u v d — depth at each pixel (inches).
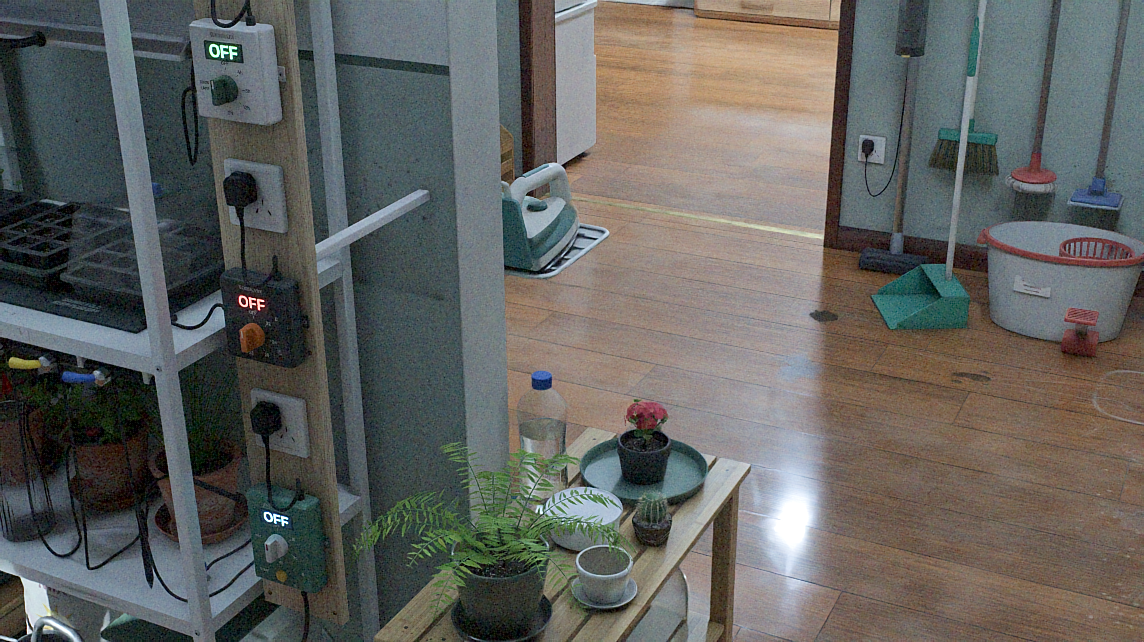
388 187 78.36
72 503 82.52
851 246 177.71
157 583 77.81
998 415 136.88
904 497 122.99
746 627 105.94
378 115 76.80
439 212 77.39
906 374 145.40
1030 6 157.34
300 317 68.40
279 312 67.45
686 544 84.43
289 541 73.37
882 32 166.09
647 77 261.90
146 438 85.15
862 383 143.60
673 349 151.62
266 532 73.94
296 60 63.47
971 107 160.89
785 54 277.81
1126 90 156.04
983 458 129.15
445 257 78.38
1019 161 164.43
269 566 74.87
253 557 80.09
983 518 119.70
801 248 179.22
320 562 73.99
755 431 134.39
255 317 68.32
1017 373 145.35
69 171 89.67
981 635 104.73
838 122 172.22
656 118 235.97
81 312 72.72
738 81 258.44
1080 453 129.83
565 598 79.47
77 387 81.32
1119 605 108.02
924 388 142.41
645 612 98.53
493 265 81.55
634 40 290.74
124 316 72.19
